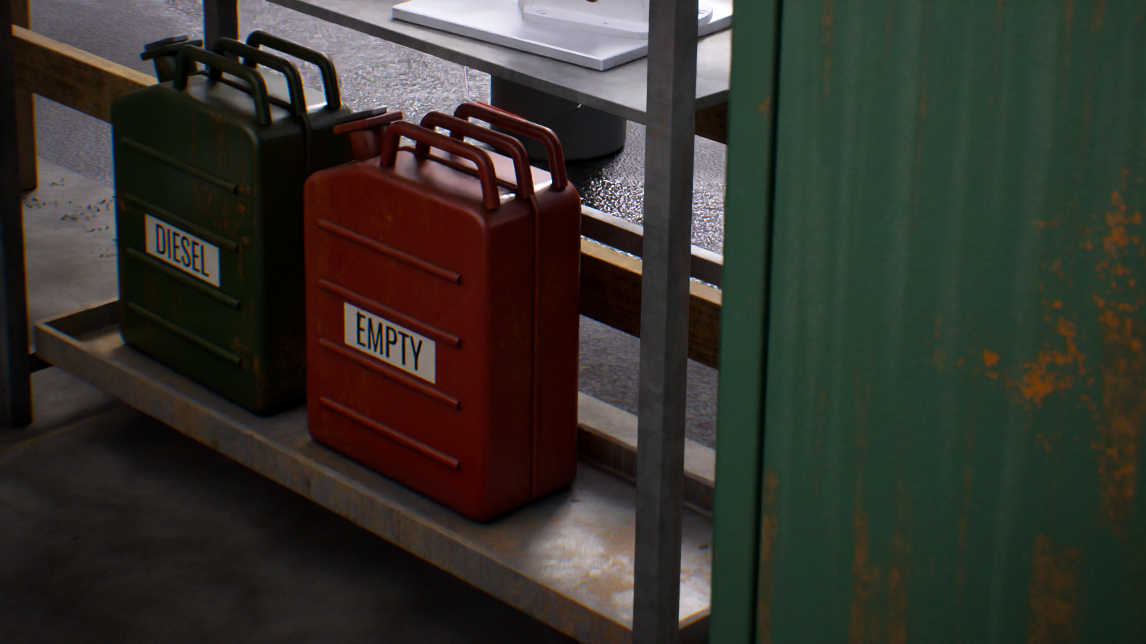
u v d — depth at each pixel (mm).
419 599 3092
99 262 4124
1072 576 889
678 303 2553
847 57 913
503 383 2994
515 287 2971
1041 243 869
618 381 3725
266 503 3324
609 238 3135
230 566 3160
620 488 3143
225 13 3626
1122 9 826
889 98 903
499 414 3001
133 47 5283
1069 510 884
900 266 916
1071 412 875
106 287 4022
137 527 3252
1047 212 864
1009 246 879
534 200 2965
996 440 901
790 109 938
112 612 3045
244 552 3195
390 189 3020
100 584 3109
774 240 958
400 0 2877
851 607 968
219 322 3328
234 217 3253
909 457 932
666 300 2539
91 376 3416
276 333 3282
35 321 3884
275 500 3333
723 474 1006
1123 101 833
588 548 2991
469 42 2723
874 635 963
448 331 2997
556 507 3090
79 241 4211
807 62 928
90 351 3410
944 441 918
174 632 3003
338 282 3131
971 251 891
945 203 895
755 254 969
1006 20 860
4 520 3263
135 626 3014
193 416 3260
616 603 2868
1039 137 860
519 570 2857
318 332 3182
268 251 3240
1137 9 822
